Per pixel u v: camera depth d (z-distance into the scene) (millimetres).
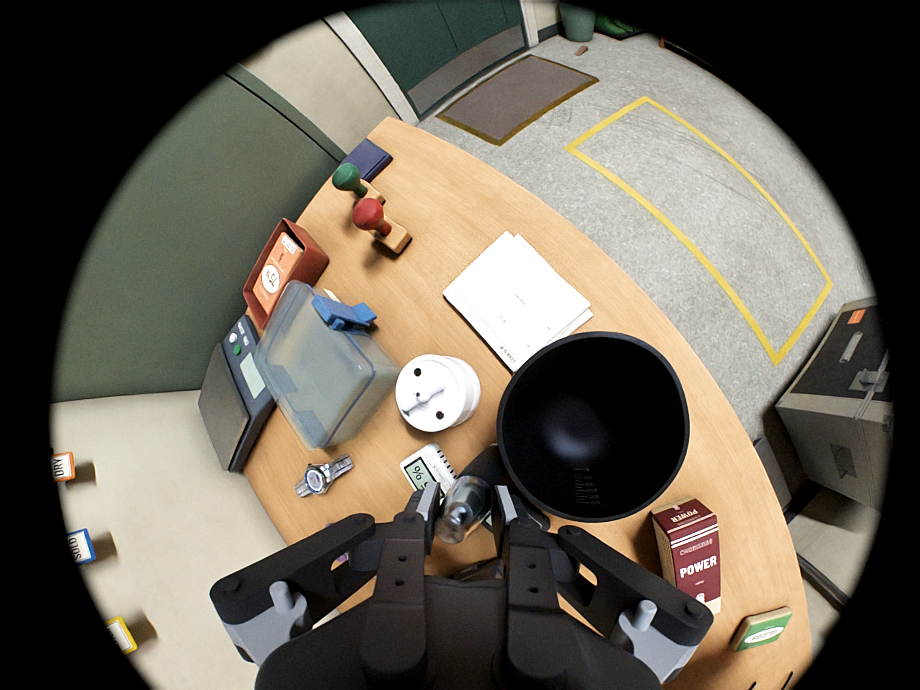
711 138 595
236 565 280
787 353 676
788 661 131
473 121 937
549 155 877
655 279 843
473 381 220
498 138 922
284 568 54
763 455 719
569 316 198
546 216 196
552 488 171
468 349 233
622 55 584
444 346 240
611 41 560
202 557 244
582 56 665
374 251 251
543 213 196
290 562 57
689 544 153
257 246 292
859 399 288
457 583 62
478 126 936
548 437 206
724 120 523
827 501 512
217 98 85
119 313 166
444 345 240
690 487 187
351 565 82
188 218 176
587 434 201
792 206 513
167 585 177
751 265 683
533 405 196
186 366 331
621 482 162
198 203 173
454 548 264
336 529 77
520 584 55
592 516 148
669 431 138
